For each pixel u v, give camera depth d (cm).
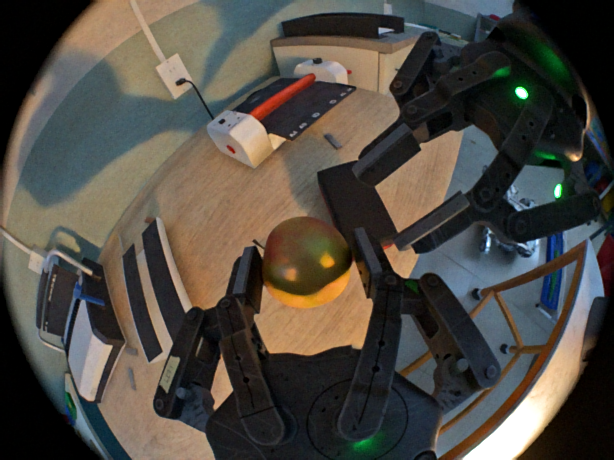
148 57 26.0
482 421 38.1
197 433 16.3
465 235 93.6
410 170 31.4
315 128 40.3
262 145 35.1
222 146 38.5
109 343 20.6
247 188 35.7
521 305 64.3
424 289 7.0
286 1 40.3
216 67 44.5
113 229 42.6
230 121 32.3
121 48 17.5
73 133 19.4
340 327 22.9
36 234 14.9
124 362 23.0
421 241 7.5
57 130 14.0
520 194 93.7
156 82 33.1
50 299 15.5
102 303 24.7
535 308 58.5
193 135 51.1
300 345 22.6
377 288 7.7
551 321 46.2
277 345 23.0
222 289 27.8
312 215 30.7
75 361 14.8
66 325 19.9
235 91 55.8
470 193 6.1
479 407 45.1
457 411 49.8
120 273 33.4
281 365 5.8
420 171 30.9
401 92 7.7
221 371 22.0
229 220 33.2
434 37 5.9
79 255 32.3
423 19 123.3
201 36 33.1
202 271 29.7
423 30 45.9
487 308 72.4
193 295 28.1
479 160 113.9
